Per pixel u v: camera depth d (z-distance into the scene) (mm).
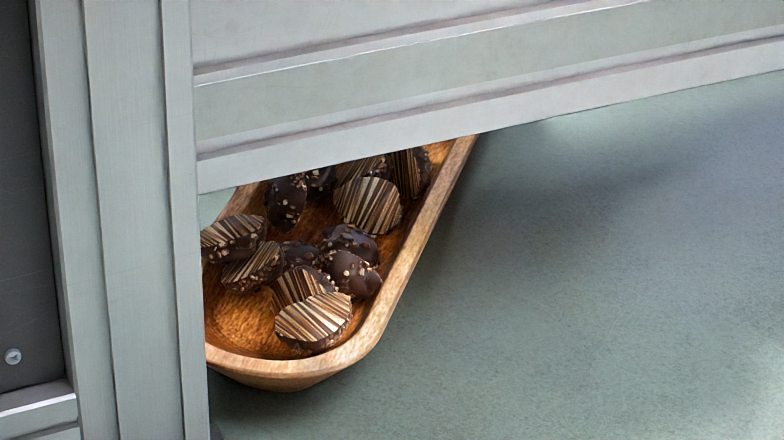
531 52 1010
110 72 824
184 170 878
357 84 963
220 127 936
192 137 869
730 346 1160
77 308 895
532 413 1091
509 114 1031
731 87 1470
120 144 850
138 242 890
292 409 1082
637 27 1038
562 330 1166
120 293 903
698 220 1290
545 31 1006
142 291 910
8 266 881
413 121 999
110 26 809
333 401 1091
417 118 999
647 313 1187
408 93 984
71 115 827
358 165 1234
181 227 898
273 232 1201
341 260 1097
